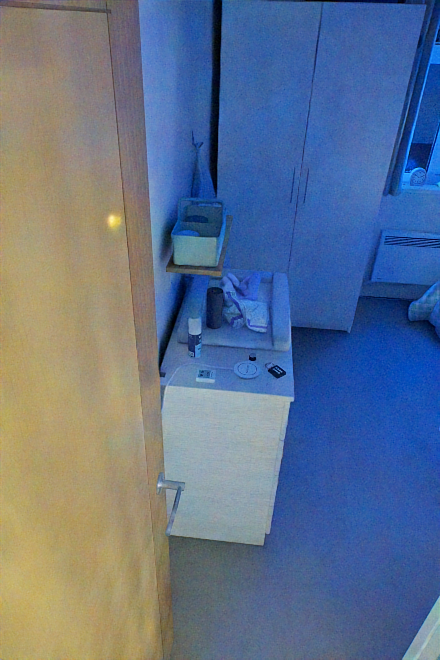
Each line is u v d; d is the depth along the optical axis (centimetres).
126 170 61.7
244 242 297.4
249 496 176.2
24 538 43.2
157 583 118.2
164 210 154.6
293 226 288.3
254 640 163.8
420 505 212.0
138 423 81.8
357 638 165.2
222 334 169.5
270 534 197.8
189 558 188.0
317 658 159.7
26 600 45.0
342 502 212.2
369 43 231.0
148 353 84.0
